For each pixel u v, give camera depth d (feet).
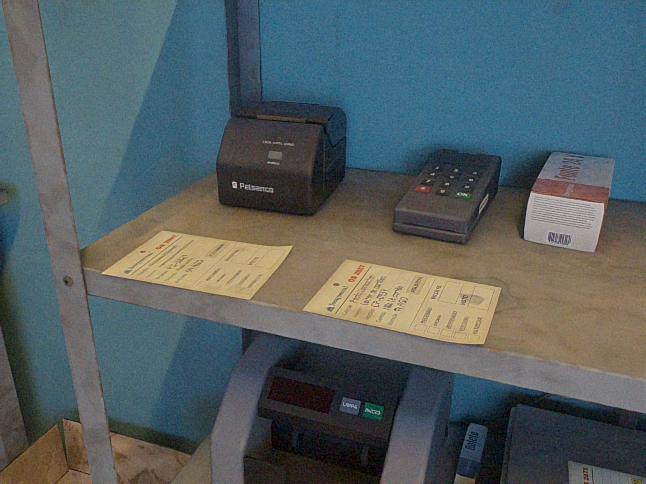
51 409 4.434
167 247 2.061
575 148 2.567
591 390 1.505
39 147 1.779
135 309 3.773
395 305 1.737
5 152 3.637
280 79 2.886
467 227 2.078
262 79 2.917
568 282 1.880
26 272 3.972
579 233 2.060
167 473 3.955
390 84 2.723
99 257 1.990
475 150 2.709
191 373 3.823
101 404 2.127
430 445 2.470
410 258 2.015
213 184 2.641
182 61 3.021
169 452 3.895
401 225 2.170
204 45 2.949
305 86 2.858
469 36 2.538
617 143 2.506
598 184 2.157
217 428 2.671
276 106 2.462
